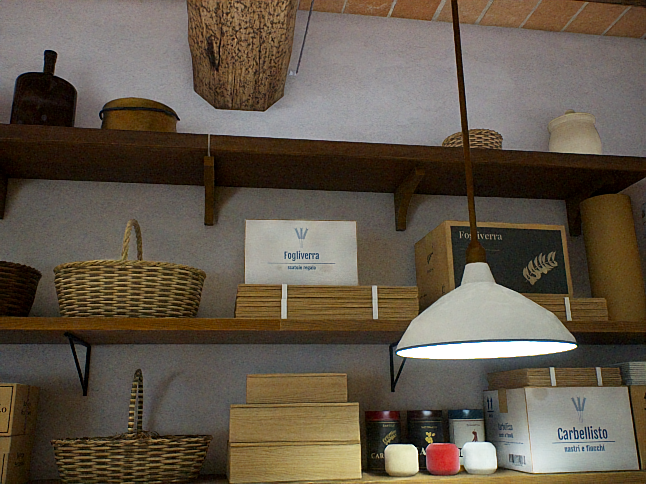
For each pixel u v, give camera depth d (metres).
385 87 1.991
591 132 1.825
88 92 1.829
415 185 1.747
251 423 1.420
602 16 2.076
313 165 1.670
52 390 1.597
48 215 1.715
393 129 1.955
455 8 1.405
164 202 1.776
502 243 1.610
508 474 1.464
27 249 1.681
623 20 2.098
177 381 1.651
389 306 1.501
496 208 1.937
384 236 1.854
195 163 1.644
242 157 1.610
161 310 1.445
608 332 1.573
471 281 1.215
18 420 1.379
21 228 1.694
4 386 1.352
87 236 1.716
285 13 1.432
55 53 1.696
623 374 1.621
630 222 1.768
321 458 1.418
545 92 2.083
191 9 1.456
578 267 1.927
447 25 2.093
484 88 2.049
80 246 1.706
